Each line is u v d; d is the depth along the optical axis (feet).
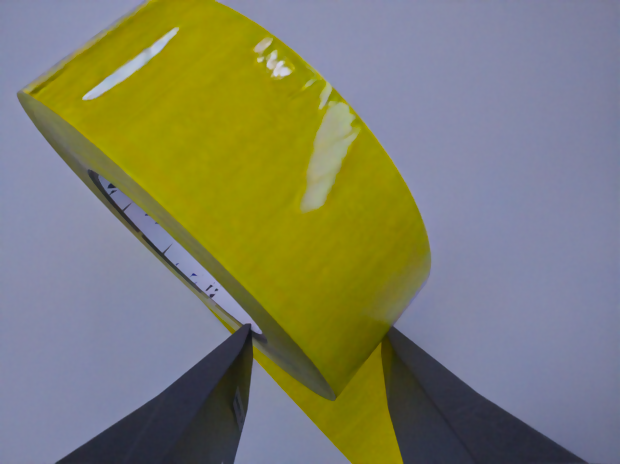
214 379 0.306
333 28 0.683
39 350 0.493
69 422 0.466
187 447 0.255
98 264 0.532
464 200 0.577
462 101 0.637
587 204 0.580
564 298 0.531
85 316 0.508
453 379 0.300
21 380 0.480
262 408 0.477
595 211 0.576
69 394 0.476
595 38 0.692
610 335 0.515
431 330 0.513
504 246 0.554
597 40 0.691
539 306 0.526
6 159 0.583
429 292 0.530
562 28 0.698
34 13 0.682
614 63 0.674
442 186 0.584
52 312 0.509
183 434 0.249
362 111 0.625
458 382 0.296
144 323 0.507
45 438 0.459
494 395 0.487
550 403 0.485
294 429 0.470
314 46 0.668
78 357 0.491
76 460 0.226
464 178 0.589
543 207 0.576
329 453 0.462
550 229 0.565
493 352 0.505
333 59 0.660
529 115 0.631
